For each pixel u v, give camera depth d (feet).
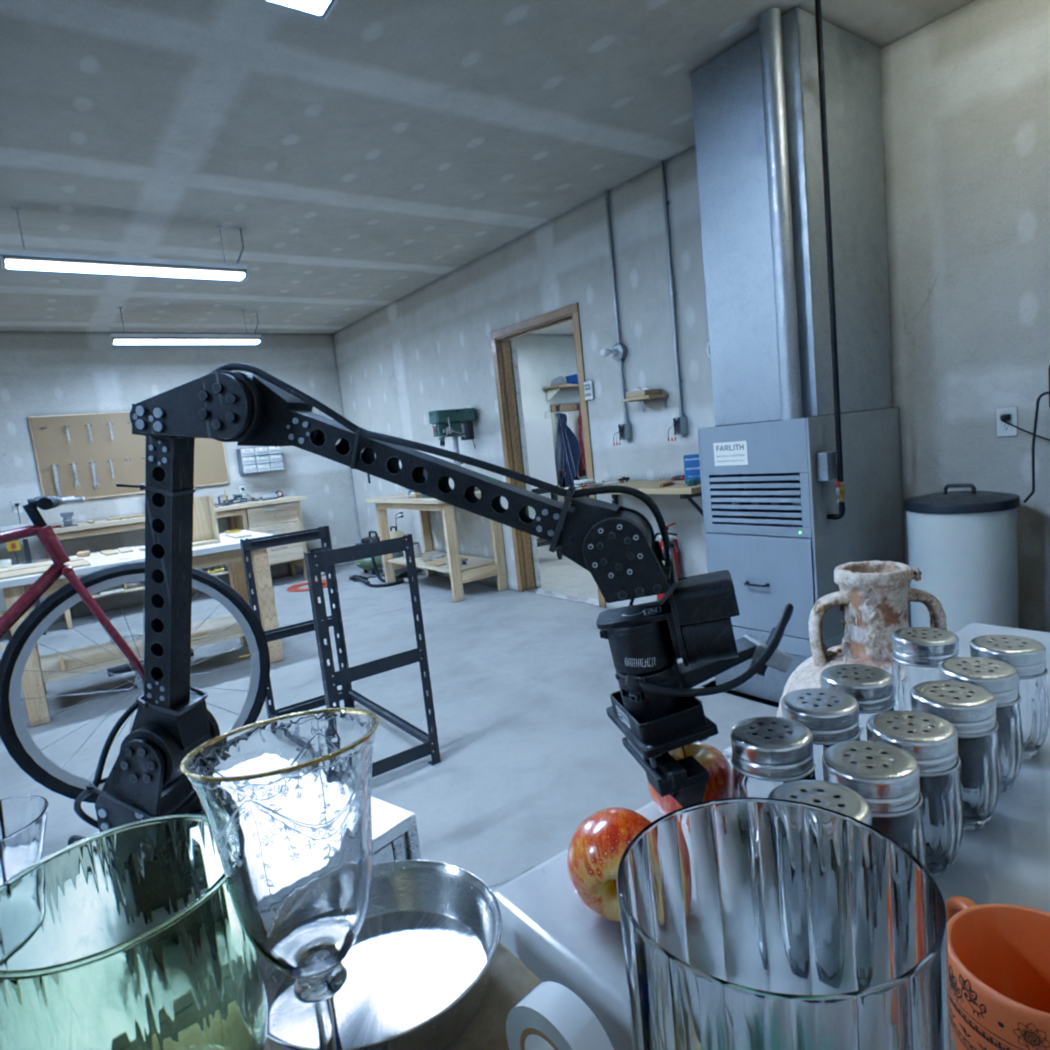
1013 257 8.673
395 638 15.254
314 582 7.869
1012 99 8.429
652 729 1.953
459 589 18.253
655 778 1.877
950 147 9.033
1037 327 8.589
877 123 9.493
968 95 8.784
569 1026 1.037
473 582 20.653
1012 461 9.031
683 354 13.062
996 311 8.910
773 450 9.122
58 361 21.194
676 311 13.034
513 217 14.955
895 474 10.043
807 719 1.937
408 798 8.100
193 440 2.364
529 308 16.536
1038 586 9.018
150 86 8.547
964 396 9.361
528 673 12.026
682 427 13.160
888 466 9.912
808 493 8.814
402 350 21.996
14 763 10.418
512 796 7.894
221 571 22.811
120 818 2.450
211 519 14.179
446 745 9.445
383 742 9.764
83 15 7.137
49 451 21.075
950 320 9.352
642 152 12.183
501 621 15.755
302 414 2.151
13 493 20.661
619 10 8.010
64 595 5.966
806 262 8.693
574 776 8.207
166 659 2.402
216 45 7.869
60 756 10.503
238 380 2.114
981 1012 1.066
